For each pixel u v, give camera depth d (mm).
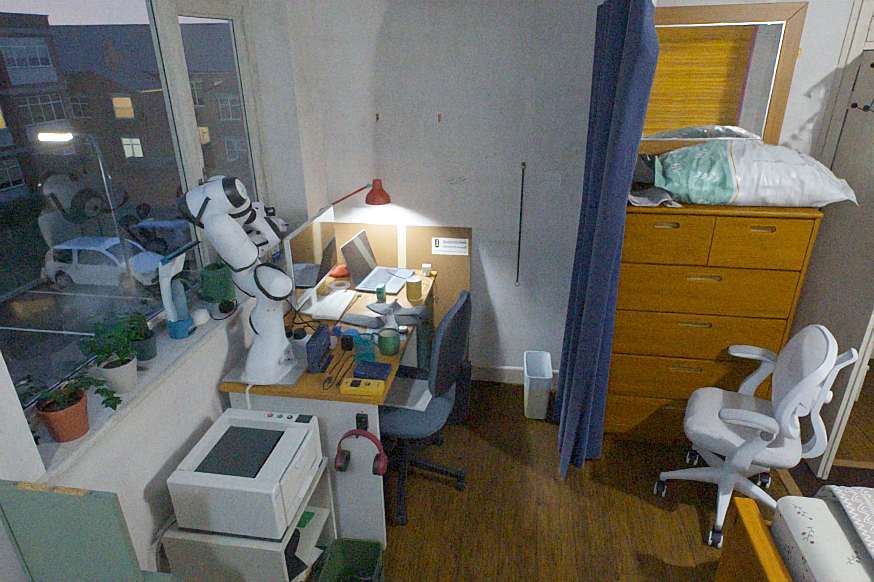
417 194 2953
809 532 1599
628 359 2594
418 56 2676
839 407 2409
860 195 2343
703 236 2315
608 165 1991
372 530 2184
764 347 2469
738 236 2293
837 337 2454
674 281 2411
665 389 2628
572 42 2551
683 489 2511
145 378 1654
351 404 1951
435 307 3148
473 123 2762
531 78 2639
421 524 2337
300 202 2746
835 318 2477
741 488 2336
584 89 2623
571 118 2683
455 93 2718
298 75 2560
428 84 2721
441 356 2042
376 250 3099
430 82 2716
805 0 2353
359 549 2069
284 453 1741
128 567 1159
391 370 2058
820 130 2537
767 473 2502
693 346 2519
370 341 2071
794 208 2269
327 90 2806
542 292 3069
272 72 2512
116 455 1519
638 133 1897
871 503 1626
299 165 2670
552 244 2950
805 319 2737
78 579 1203
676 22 2431
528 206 2888
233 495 1587
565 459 2499
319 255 2507
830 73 2446
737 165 2245
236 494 1584
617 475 2596
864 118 2346
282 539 1645
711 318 2453
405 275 2886
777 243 2281
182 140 2028
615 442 2811
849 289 2384
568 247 2944
